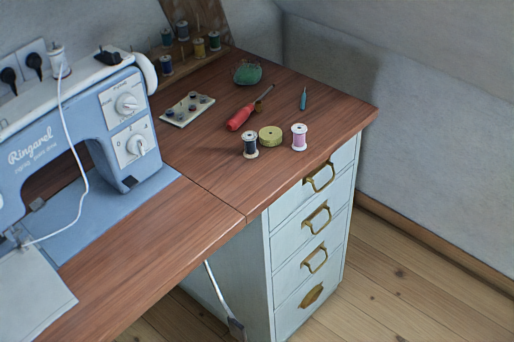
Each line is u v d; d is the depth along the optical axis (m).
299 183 1.021
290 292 1.291
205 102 1.072
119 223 0.841
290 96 1.103
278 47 1.648
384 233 1.821
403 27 1.130
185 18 1.243
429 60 1.271
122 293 0.743
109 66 0.715
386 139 1.618
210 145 0.984
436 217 1.681
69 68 0.706
